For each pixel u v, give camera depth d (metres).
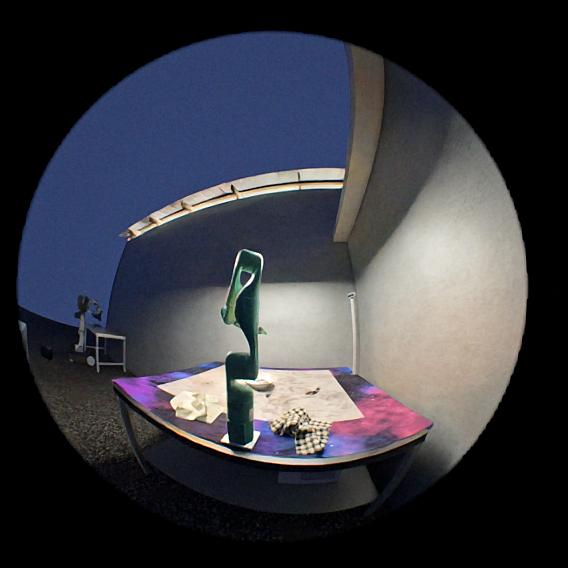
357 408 0.508
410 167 0.407
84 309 1.473
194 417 0.422
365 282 1.368
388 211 0.778
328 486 0.298
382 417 0.368
